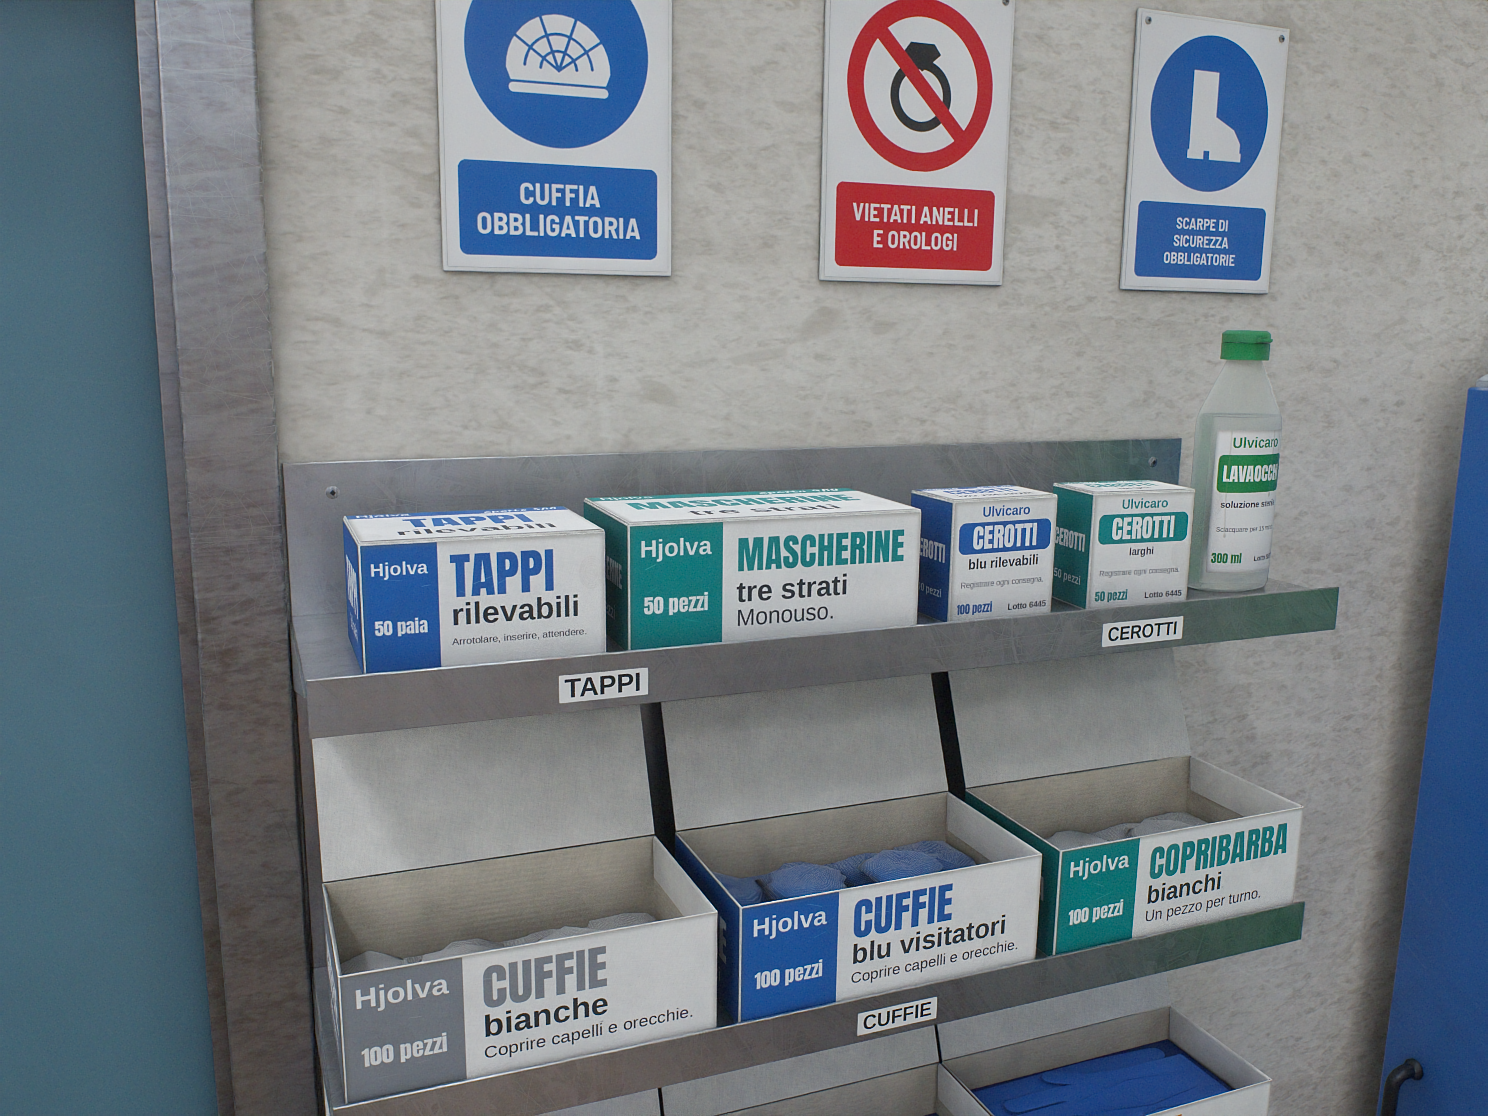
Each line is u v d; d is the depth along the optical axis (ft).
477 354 2.728
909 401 3.154
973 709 3.274
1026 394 3.282
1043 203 3.197
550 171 2.701
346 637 2.500
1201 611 2.860
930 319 3.134
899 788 3.153
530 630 2.309
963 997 2.802
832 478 3.100
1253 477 2.978
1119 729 3.426
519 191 2.684
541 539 2.286
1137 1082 3.433
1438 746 3.857
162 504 2.776
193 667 2.814
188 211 2.428
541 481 2.824
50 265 2.609
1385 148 3.596
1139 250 3.317
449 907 2.748
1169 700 3.505
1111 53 3.192
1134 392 3.413
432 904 2.732
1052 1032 3.511
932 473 3.206
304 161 2.526
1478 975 3.769
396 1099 2.331
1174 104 3.276
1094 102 3.200
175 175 2.408
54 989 2.874
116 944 2.909
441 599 2.236
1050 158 3.180
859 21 2.905
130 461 2.736
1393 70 3.555
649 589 2.385
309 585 2.673
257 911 2.727
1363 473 3.794
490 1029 2.393
